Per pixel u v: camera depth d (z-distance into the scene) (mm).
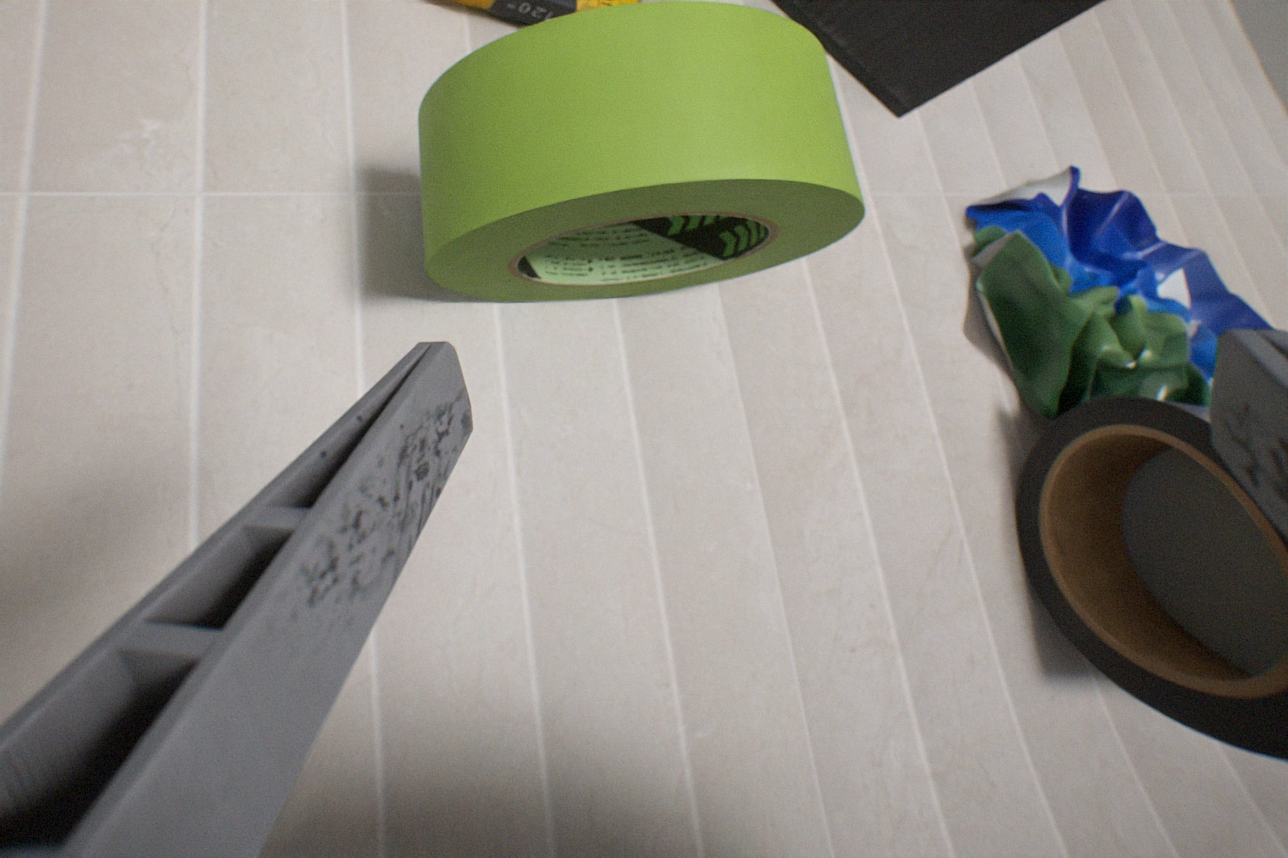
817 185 191
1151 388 368
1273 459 65
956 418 347
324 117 283
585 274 271
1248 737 263
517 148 189
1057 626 313
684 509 282
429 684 232
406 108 297
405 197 284
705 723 258
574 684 247
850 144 383
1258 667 301
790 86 198
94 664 58
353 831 213
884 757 278
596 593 260
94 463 220
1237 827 325
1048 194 389
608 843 235
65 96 252
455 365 93
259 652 59
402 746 224
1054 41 486
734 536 286
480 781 228
